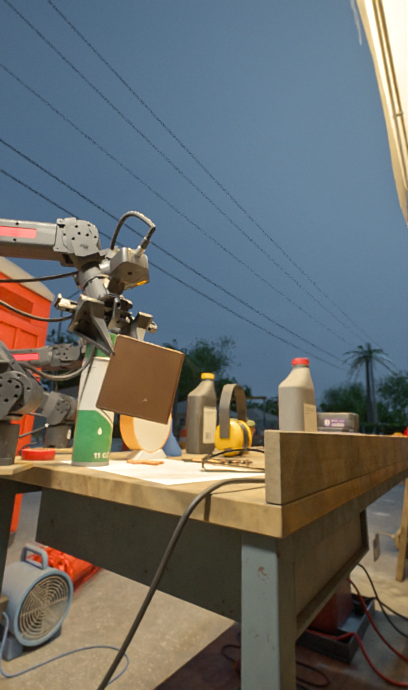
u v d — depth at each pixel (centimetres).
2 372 51.5
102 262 57.8
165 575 50.9
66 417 89.0
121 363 46.8
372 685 98.2
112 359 46.6
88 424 60.9
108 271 57.2
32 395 51.1
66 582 160.5
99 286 54.2
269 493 34.0
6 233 56.5
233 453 89.5
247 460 70.0
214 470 57.7
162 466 63.9
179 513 39.6
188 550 49.6
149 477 49.0
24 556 165.8
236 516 35.5
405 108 138.9
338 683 98.5
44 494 72.3
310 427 75.7
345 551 62.3
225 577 45.5
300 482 37.6
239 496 37.1
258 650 32.4
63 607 158.6
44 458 66.8
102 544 59.6
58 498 69.4
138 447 75.1
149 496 42.7
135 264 50.1
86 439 60.2
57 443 87.7
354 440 59.2
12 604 143.3
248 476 53.8
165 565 35.3
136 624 35.0
